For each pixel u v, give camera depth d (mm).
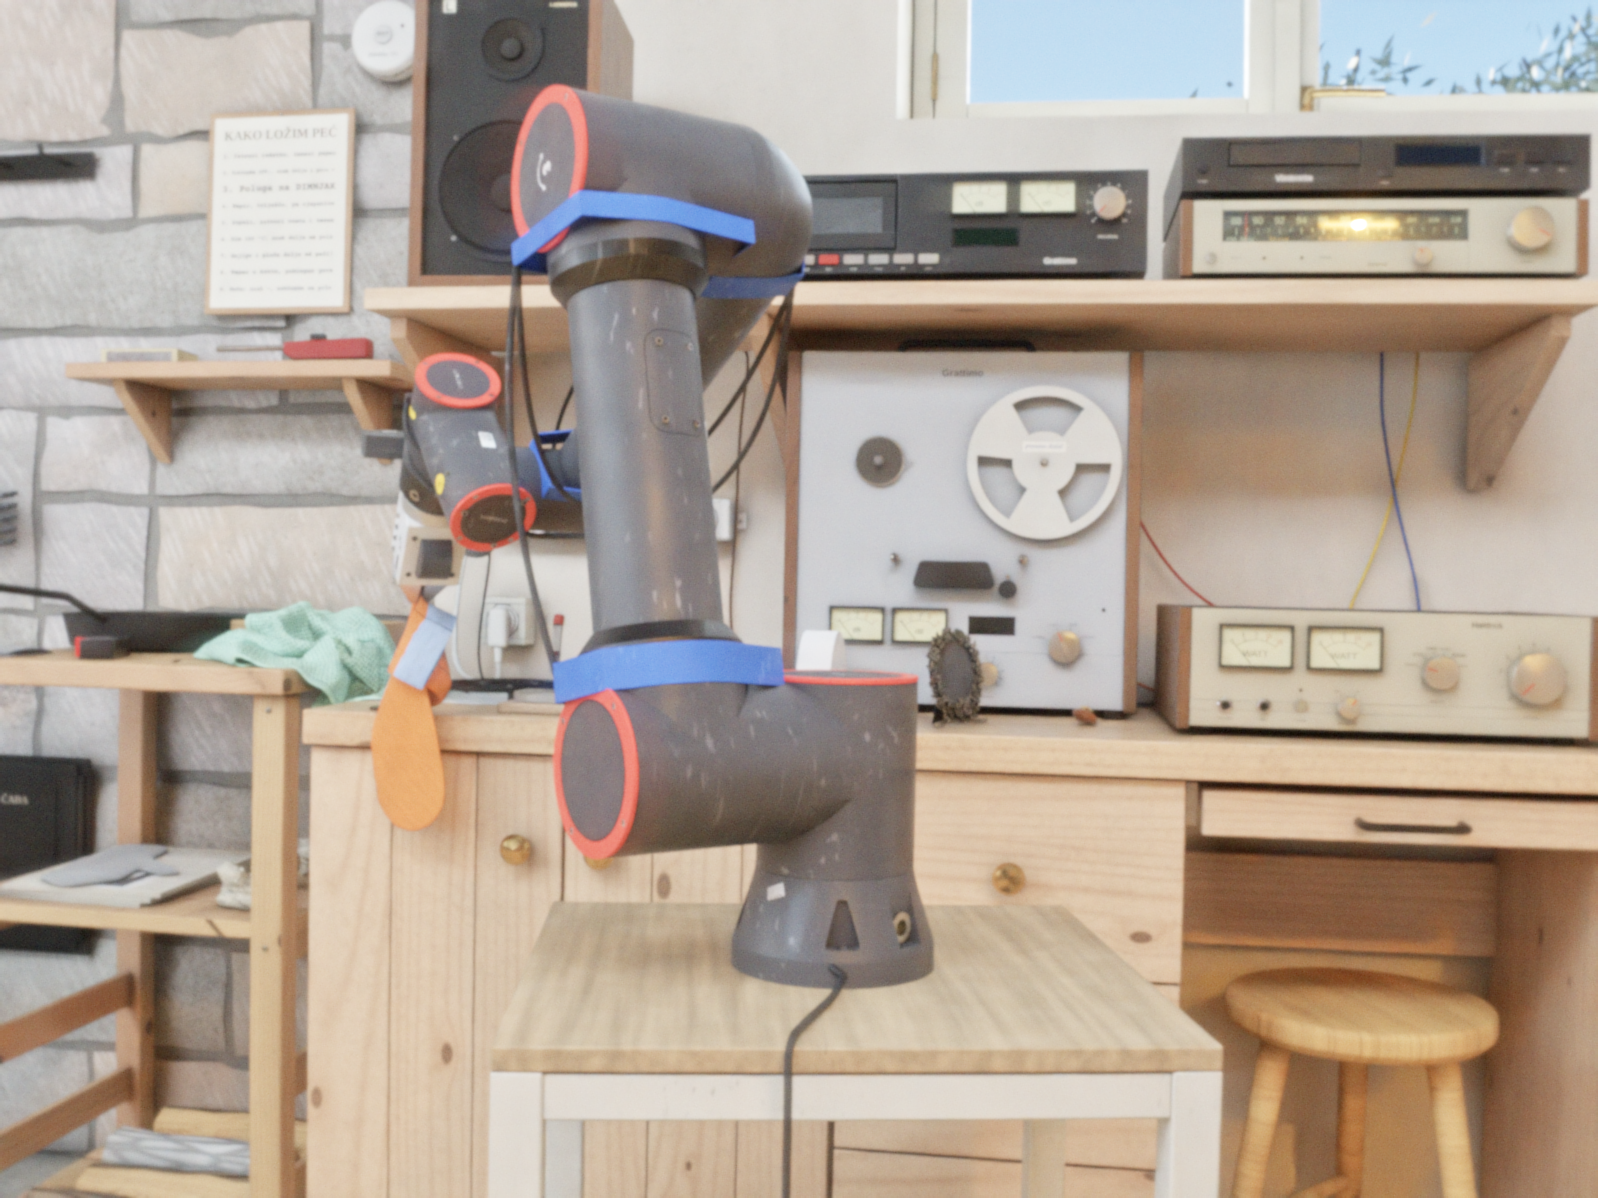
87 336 2320
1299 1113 2019
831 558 1848
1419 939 1962
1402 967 1998
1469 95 2201
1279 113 2020
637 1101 913
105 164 2294
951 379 1825
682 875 1646
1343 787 1607
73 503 2324
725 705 1013
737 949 1099
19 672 1815
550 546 2178
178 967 2285
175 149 2285
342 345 2087
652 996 1023
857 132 2108
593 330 1058
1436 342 1874
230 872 1850
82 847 2276
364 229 2237
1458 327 1763
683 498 1040
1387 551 2000
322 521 2246
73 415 2324
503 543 1419
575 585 2172
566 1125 1288
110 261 2295
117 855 2037
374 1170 1703
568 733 1041
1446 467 1988
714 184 1095
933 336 1930
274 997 1786
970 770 1585
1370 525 2003
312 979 1714
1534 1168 1766
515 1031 937
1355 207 1647
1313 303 1641
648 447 1037
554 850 1669
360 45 2175
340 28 2250
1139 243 1678
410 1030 1695
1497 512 1978
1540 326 1689
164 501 2300
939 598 1828
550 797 1669
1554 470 1967
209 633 2051
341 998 1708
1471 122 1981
